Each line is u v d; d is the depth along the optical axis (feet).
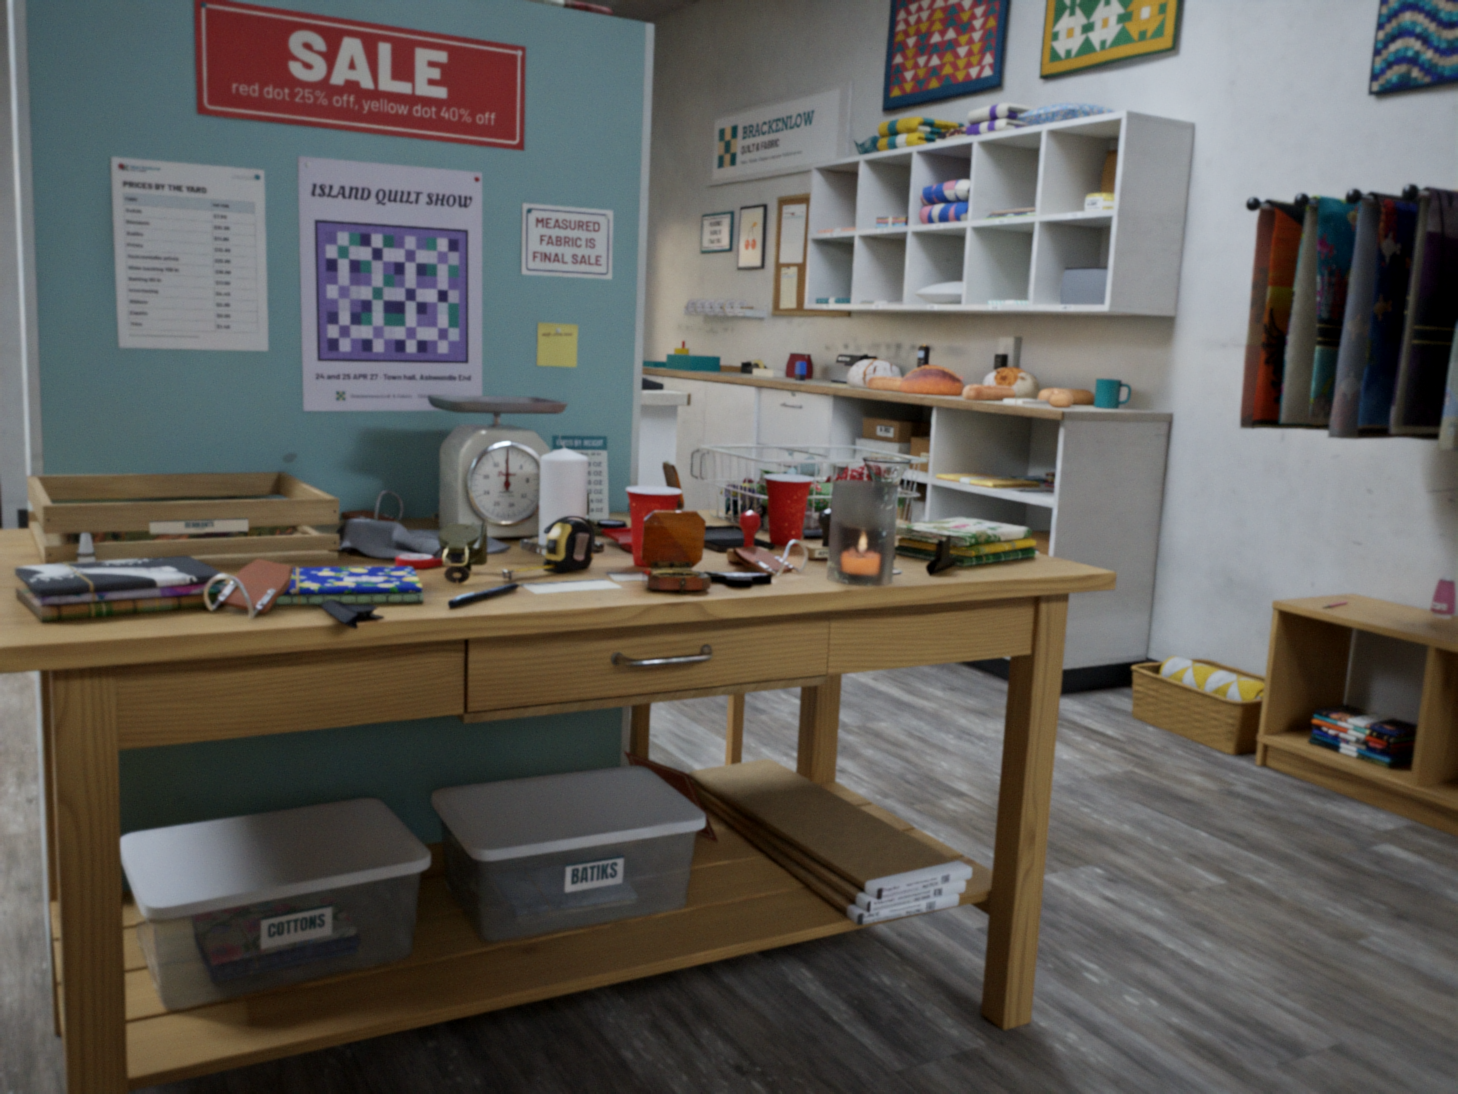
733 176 21.472
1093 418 13.126
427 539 5.990
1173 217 13.358
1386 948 8.059
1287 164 12.373
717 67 21.952
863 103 18.329
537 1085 6.174
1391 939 8.189
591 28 7.336
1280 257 9.971
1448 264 8.973
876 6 17.977
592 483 7.314
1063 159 13.984
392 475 7.188
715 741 11.535
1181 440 13.609
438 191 7.052
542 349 7.489
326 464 7.002
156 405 6.542
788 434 17.557
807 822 7.257
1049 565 6.619
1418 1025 7.132
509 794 6.602
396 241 6.985
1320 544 12.215
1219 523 13.222
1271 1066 6.646
